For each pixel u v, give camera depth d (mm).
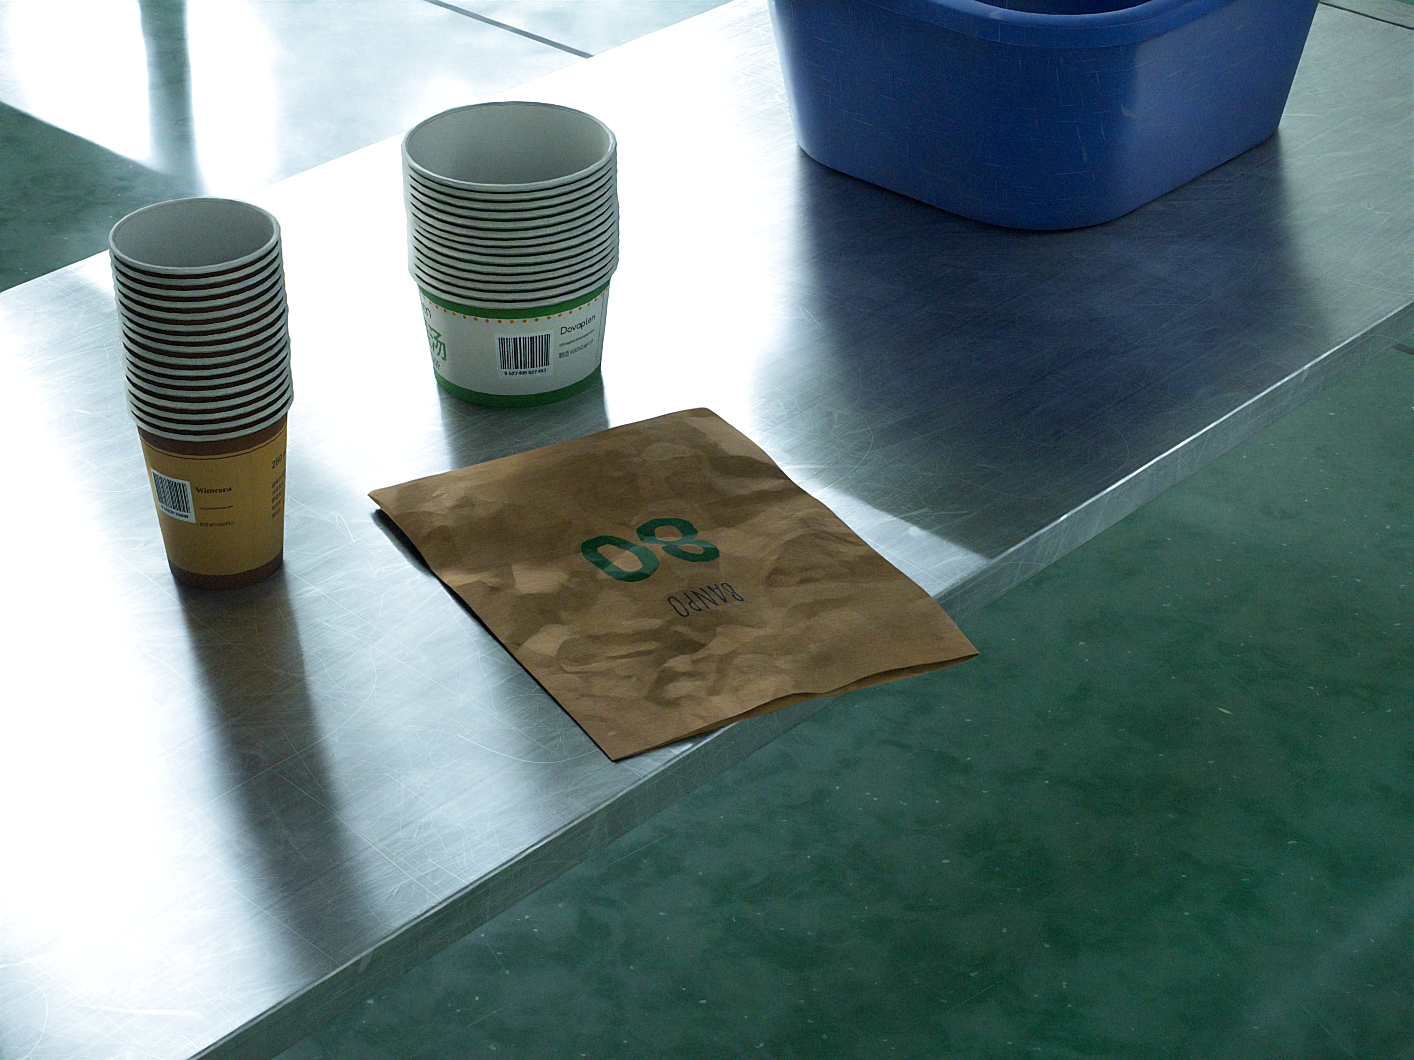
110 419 1622
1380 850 1706
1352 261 1786
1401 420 2138
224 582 1471
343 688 1400
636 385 1654
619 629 1439
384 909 1258
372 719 1378
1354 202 1857
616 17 2806
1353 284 1760
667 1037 1569
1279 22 1867
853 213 1845
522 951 1630
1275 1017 1582
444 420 1621
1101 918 1654
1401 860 1698
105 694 1396
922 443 1598
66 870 1281
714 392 1647
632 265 1783
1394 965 1618
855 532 1520
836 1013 1585
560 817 1313
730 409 1631
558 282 1589
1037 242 1809
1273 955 1626
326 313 1730
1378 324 1720
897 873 1688
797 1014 1585
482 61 2715
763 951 1630
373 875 1278
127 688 1400
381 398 1642
